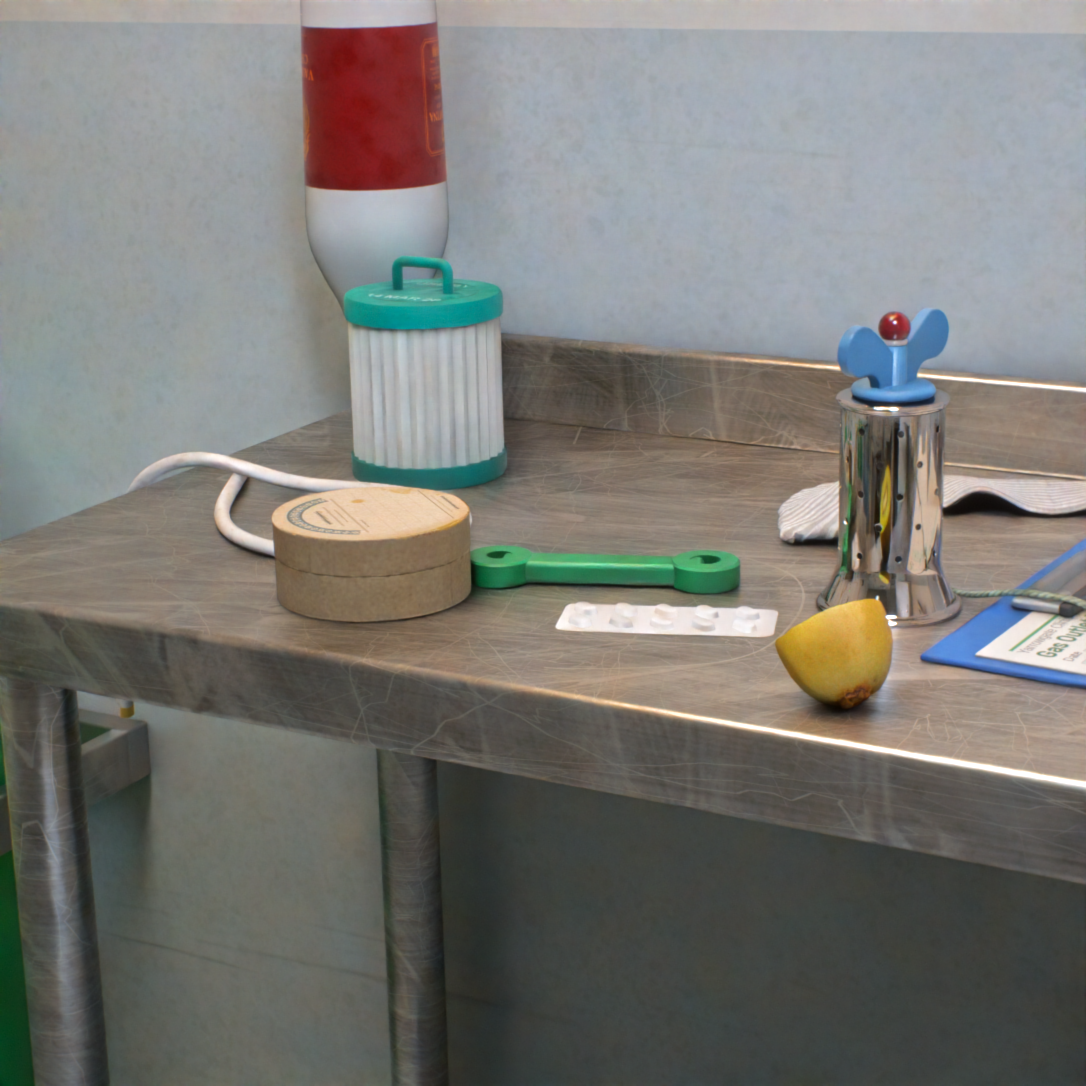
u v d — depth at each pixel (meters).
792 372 1.270
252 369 1.476
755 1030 1.415
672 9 1.267
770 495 1.192
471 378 1.211
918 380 0.985
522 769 0.931
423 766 1.424
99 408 1.549
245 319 1.468
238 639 0.990
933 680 0.917
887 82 1.217
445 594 1.018
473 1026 1.526
